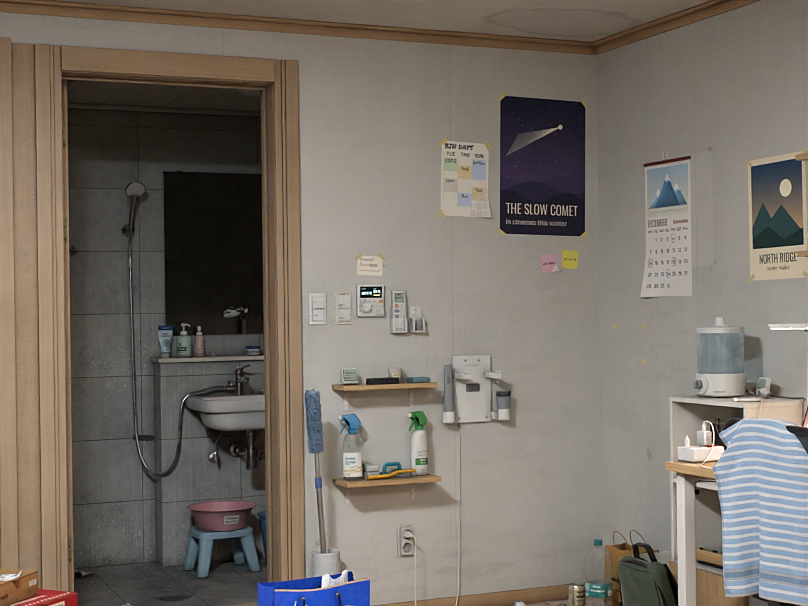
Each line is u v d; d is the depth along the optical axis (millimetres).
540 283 5556
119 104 6476
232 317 6724
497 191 5479
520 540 5511
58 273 4768
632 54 5419
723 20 4881
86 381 6440
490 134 5468
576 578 5615
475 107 5442
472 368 5411
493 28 5316
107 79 4930
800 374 4526
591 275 5654
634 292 5427
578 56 5636
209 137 6689
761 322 4707
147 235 6562
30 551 4725
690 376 5090
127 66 4865
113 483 6488
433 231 5364
